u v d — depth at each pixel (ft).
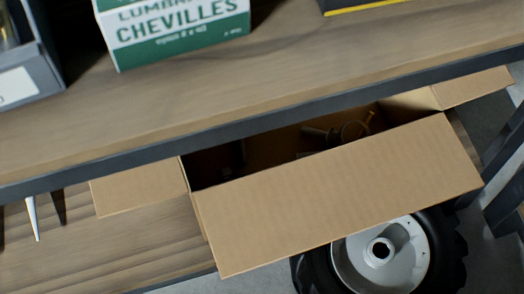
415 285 2.671
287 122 1.554
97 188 2.038
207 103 1.423
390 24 1.527
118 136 1.384
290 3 1.558
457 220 2.773
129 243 2.546
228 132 1.503
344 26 1.524
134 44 1.385
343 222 1.968
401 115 2.599
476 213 3.008
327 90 1.475
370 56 1.482
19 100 1.401
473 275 2.861
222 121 1.450
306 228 1.961
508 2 1.563
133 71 1.465
